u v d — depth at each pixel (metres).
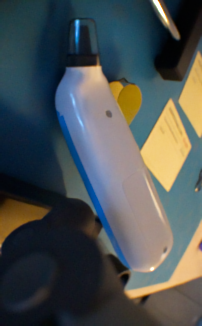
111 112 0.122
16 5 0.096
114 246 0.131
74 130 0.116
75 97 0.112
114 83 0.157
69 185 0.161
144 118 0.200
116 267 0.177
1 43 0.098
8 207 0.086
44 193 0.122
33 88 0.119
